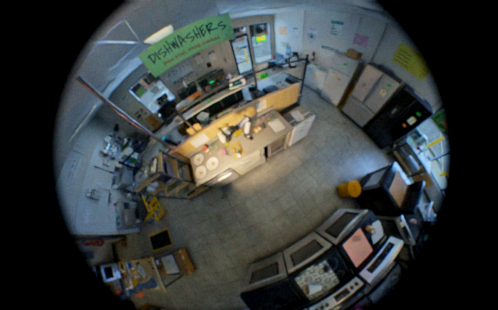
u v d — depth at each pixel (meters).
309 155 2.312
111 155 2.257
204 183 1.666
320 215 1.692
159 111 3.424
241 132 1.825
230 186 2.356
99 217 1.045
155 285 0.699
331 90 2.553
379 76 1.054
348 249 0.720
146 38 0.638
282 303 0.550
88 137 1.366
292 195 2.010
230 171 1.814
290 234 1.661
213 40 0.625
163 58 0.537
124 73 1.353
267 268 1.164
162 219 2.213
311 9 1.278
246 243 1.726
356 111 2.117
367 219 0.806
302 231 1.636
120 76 1.265
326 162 2.145
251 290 0.735
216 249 1.730
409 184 0.674
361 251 0.637
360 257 0.601
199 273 1.450
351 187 1.452
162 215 2.270
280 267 1.030
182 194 1.981
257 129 1.770
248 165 2.027
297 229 1.678
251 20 2.485
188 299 1.028
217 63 3.627
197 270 1.490
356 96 1.881
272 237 1.703
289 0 0.777
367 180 1.456
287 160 2.374
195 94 3.023
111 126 2.502
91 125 1.512
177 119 1.318
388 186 0.863
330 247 0.864
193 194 2.265
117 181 2.177
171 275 1.272
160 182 1.470
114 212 1.587
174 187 1.729
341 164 2.031
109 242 1.514
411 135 0.991
